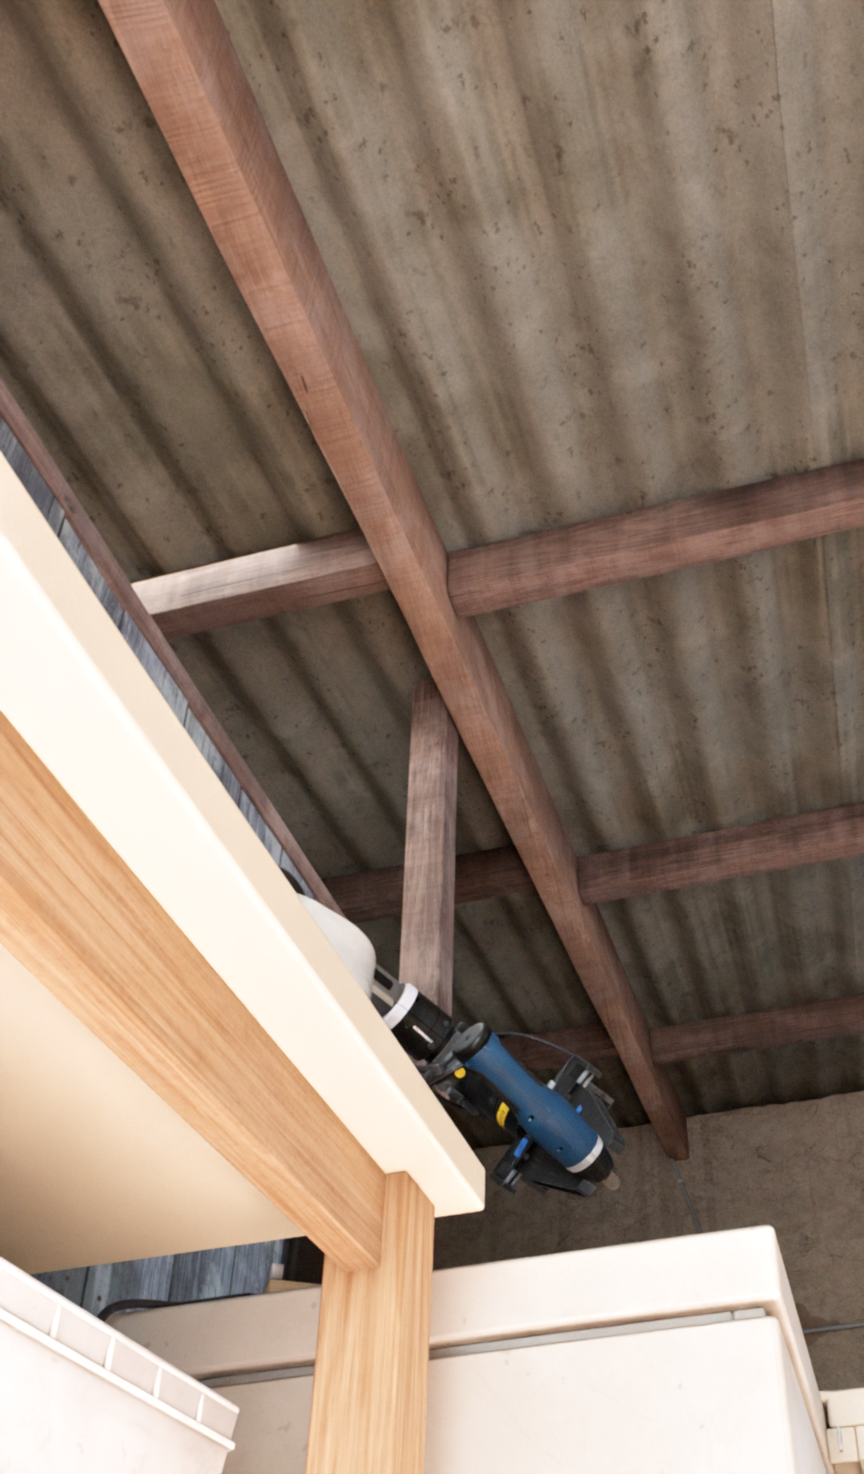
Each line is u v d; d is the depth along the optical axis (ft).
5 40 6.423
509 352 7.945
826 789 12.209
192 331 7.685
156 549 9.037
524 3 6.253
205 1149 2.655
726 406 8.388
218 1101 2.084
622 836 12.613
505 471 8.859
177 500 8.863
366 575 8.816
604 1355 2.979
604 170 7.050
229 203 6.259
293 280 6.675
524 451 8.711
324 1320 2.631
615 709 10.943
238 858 1.951
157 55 5.710
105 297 7.377
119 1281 4.928
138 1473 2.179
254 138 6.369
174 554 9.130
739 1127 18.390
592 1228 18.082
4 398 4.946
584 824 12.464
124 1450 2.144
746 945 14.523
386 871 12.549
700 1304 2.995
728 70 6.683
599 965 13.177
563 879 11.782
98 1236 2.976
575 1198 18.404
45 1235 2.958
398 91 6.658
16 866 1.645
